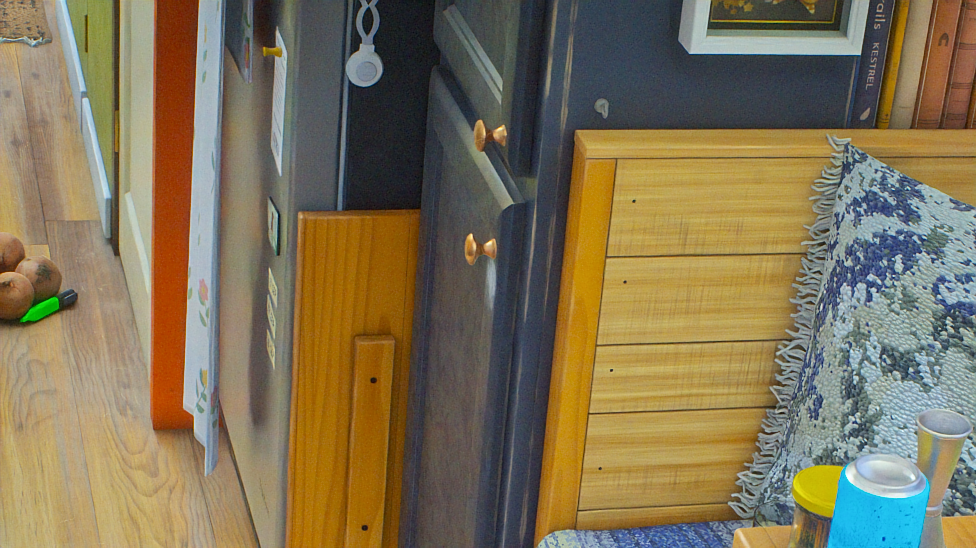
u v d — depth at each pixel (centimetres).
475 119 242.3
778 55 221.1
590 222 219.6
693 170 219.9
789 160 222.1
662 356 229.6
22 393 347.8
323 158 265.8
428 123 255.5
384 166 268.4
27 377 352.1
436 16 249.1
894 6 223.7
